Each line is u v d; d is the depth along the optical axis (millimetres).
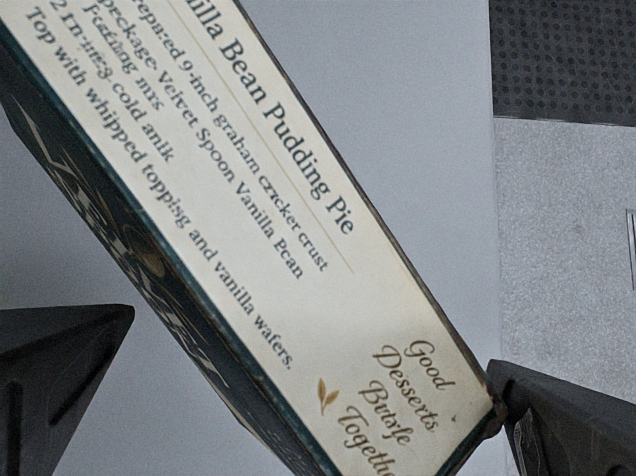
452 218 249
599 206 1309
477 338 240
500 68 1330
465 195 253
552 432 82
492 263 248
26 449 67
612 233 1300
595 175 1324
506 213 1260
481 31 272
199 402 214
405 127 254
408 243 243
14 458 65
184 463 208
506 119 1310
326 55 254
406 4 268
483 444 231
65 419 78
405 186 248
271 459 214
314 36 255
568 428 77
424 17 268
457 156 256
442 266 243
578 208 1297
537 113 1324
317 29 256
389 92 256
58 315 85
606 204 1314
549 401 83
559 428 79
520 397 94
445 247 246
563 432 78
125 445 206
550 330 1221
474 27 272
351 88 253
